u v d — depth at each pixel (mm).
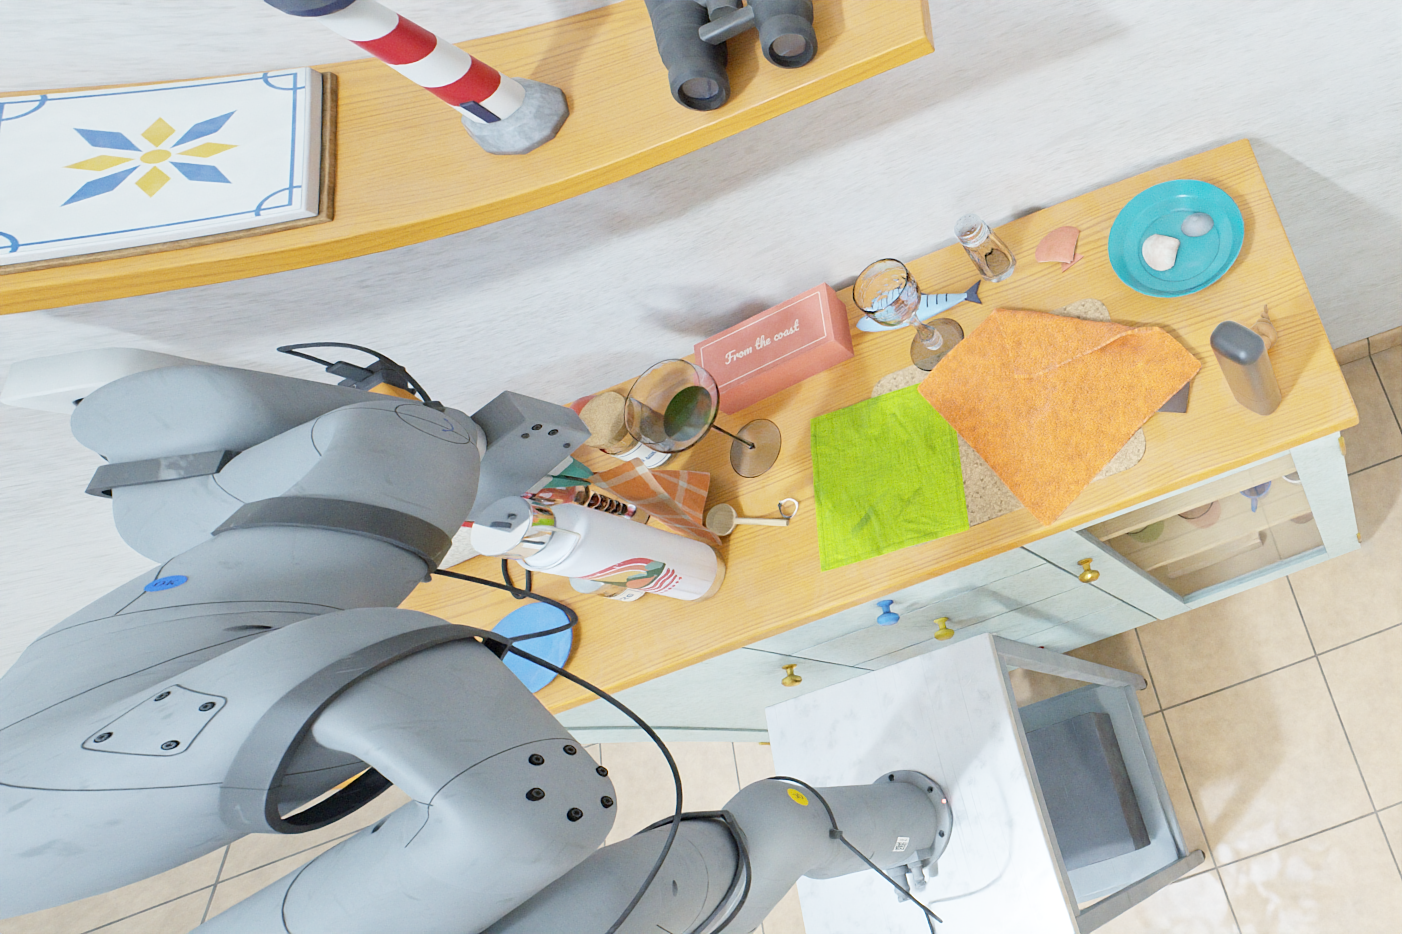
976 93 913
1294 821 1627
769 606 932
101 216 556
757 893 659
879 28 622
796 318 1001
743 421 1014
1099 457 984
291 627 407
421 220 571
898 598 1046
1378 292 1725
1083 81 965
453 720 415
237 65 615
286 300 788
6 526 954
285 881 398
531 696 464
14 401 772
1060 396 1002
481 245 798
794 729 982
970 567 1041
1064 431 991
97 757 374
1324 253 1520
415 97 612
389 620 428
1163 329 1046
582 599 934
